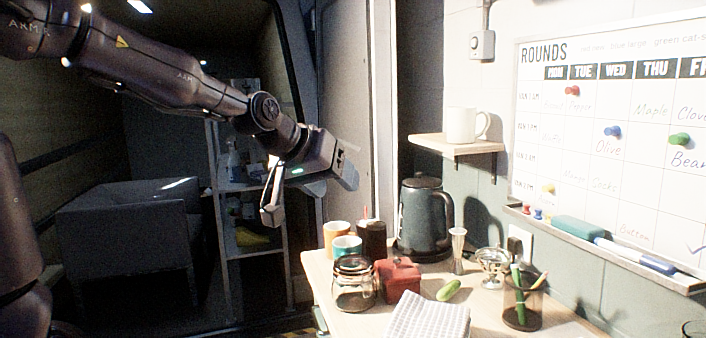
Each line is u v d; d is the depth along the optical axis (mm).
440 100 1371
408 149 1666
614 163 743
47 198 2975
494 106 1092
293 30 2236
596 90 764
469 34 1107
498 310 900
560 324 842
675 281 596
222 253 2326
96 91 4161
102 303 2688
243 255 2369
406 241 1160
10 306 300
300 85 2242
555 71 856
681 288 588
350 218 1722
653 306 715
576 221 802
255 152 2740
